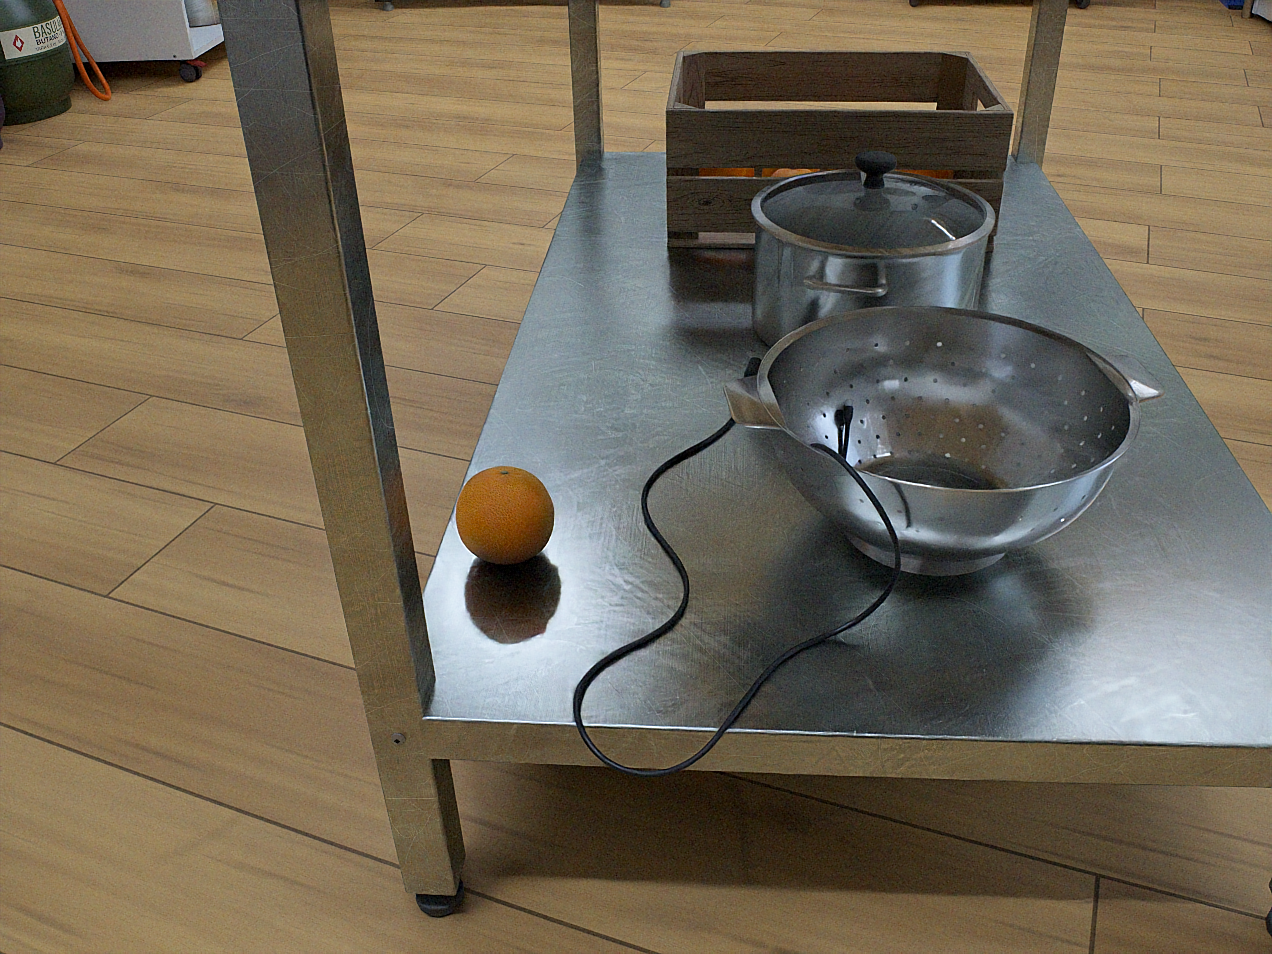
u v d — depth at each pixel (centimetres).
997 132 129.9
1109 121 257.1
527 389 111.5
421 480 138.4
